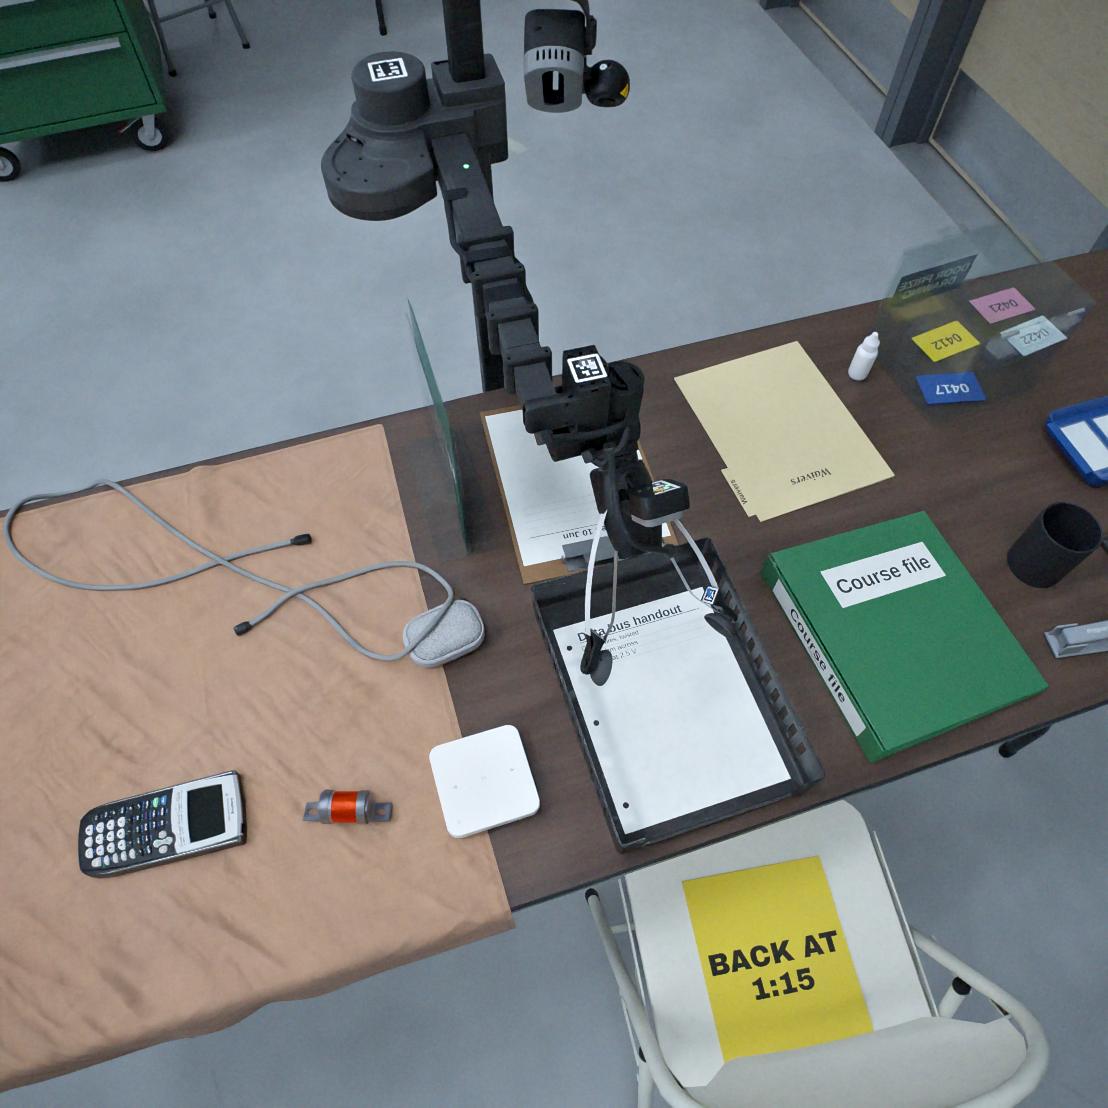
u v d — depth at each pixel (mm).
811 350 1360
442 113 936
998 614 1109
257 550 1152
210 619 1104
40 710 1038
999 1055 886
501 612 1111
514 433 1265
